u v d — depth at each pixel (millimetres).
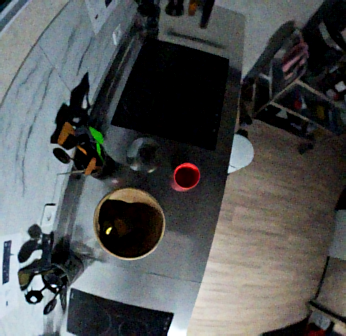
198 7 1061
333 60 815
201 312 1592
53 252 694
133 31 926
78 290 757
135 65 936
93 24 550
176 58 965
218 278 1655
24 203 487
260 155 1862
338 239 1631
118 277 791
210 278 1649
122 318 756
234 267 1683
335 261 1567
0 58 256
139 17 837
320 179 1908
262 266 1707
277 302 1663
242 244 1721
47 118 514
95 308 751
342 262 1459
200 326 1567
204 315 1589
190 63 968
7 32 237
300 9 845
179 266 824
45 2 290
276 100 1314
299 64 999
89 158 829
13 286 431
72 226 803
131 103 903
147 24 869
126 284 790
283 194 1830
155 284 802
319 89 992
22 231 490
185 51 978
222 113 946
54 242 694
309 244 1786
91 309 748
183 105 926
